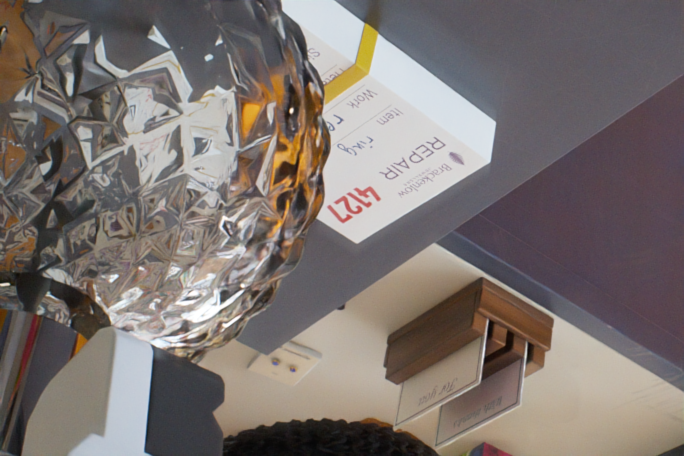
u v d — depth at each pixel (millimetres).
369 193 612
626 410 1132
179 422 145
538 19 554
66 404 147
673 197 1187
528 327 1009
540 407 1140
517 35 562
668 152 1215
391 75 562
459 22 559
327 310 733
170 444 142
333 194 615
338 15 553
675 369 1077
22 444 165
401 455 161
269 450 158
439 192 608
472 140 585
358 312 1053
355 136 583
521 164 625
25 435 152
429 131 576
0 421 165
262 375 1137
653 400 1116
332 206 622
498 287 1006
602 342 1056
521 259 1001
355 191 612
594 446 1183
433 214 660
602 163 1134
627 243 1108
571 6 547
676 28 551
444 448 1209
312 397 1159
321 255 694
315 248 690
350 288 715
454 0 550
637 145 1184
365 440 163
